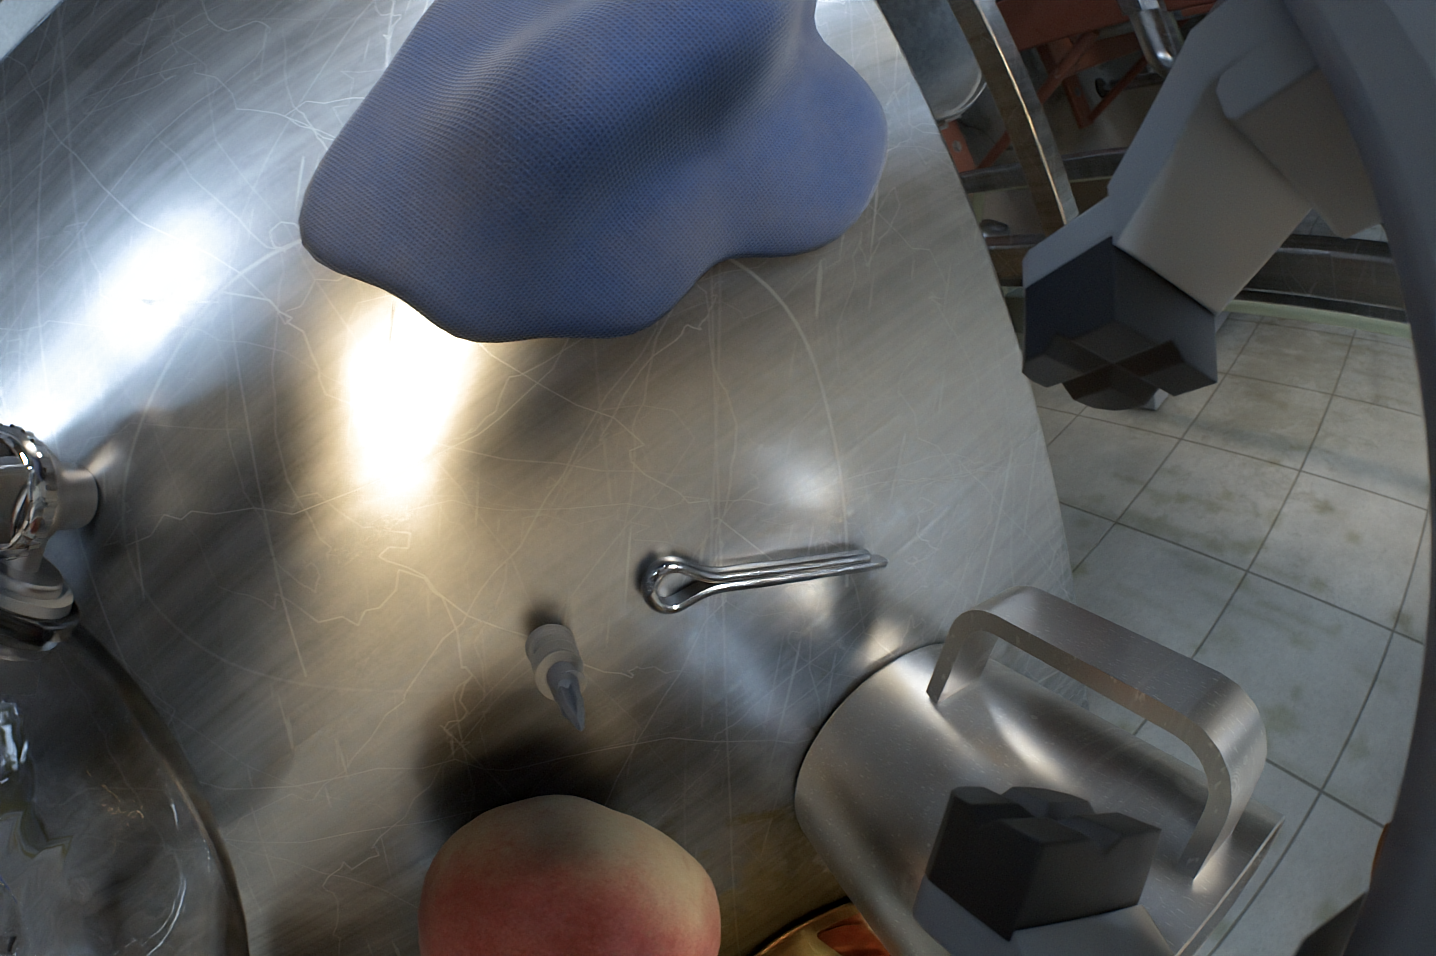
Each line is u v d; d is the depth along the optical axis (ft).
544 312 0.412
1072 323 0.175
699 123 0.360
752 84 0.353
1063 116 4.167
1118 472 2.480
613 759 0.563
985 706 0.550
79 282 0.287
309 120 0.339
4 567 0.208
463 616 0.475
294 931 0.466
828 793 0.598
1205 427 2.345
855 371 0.562
